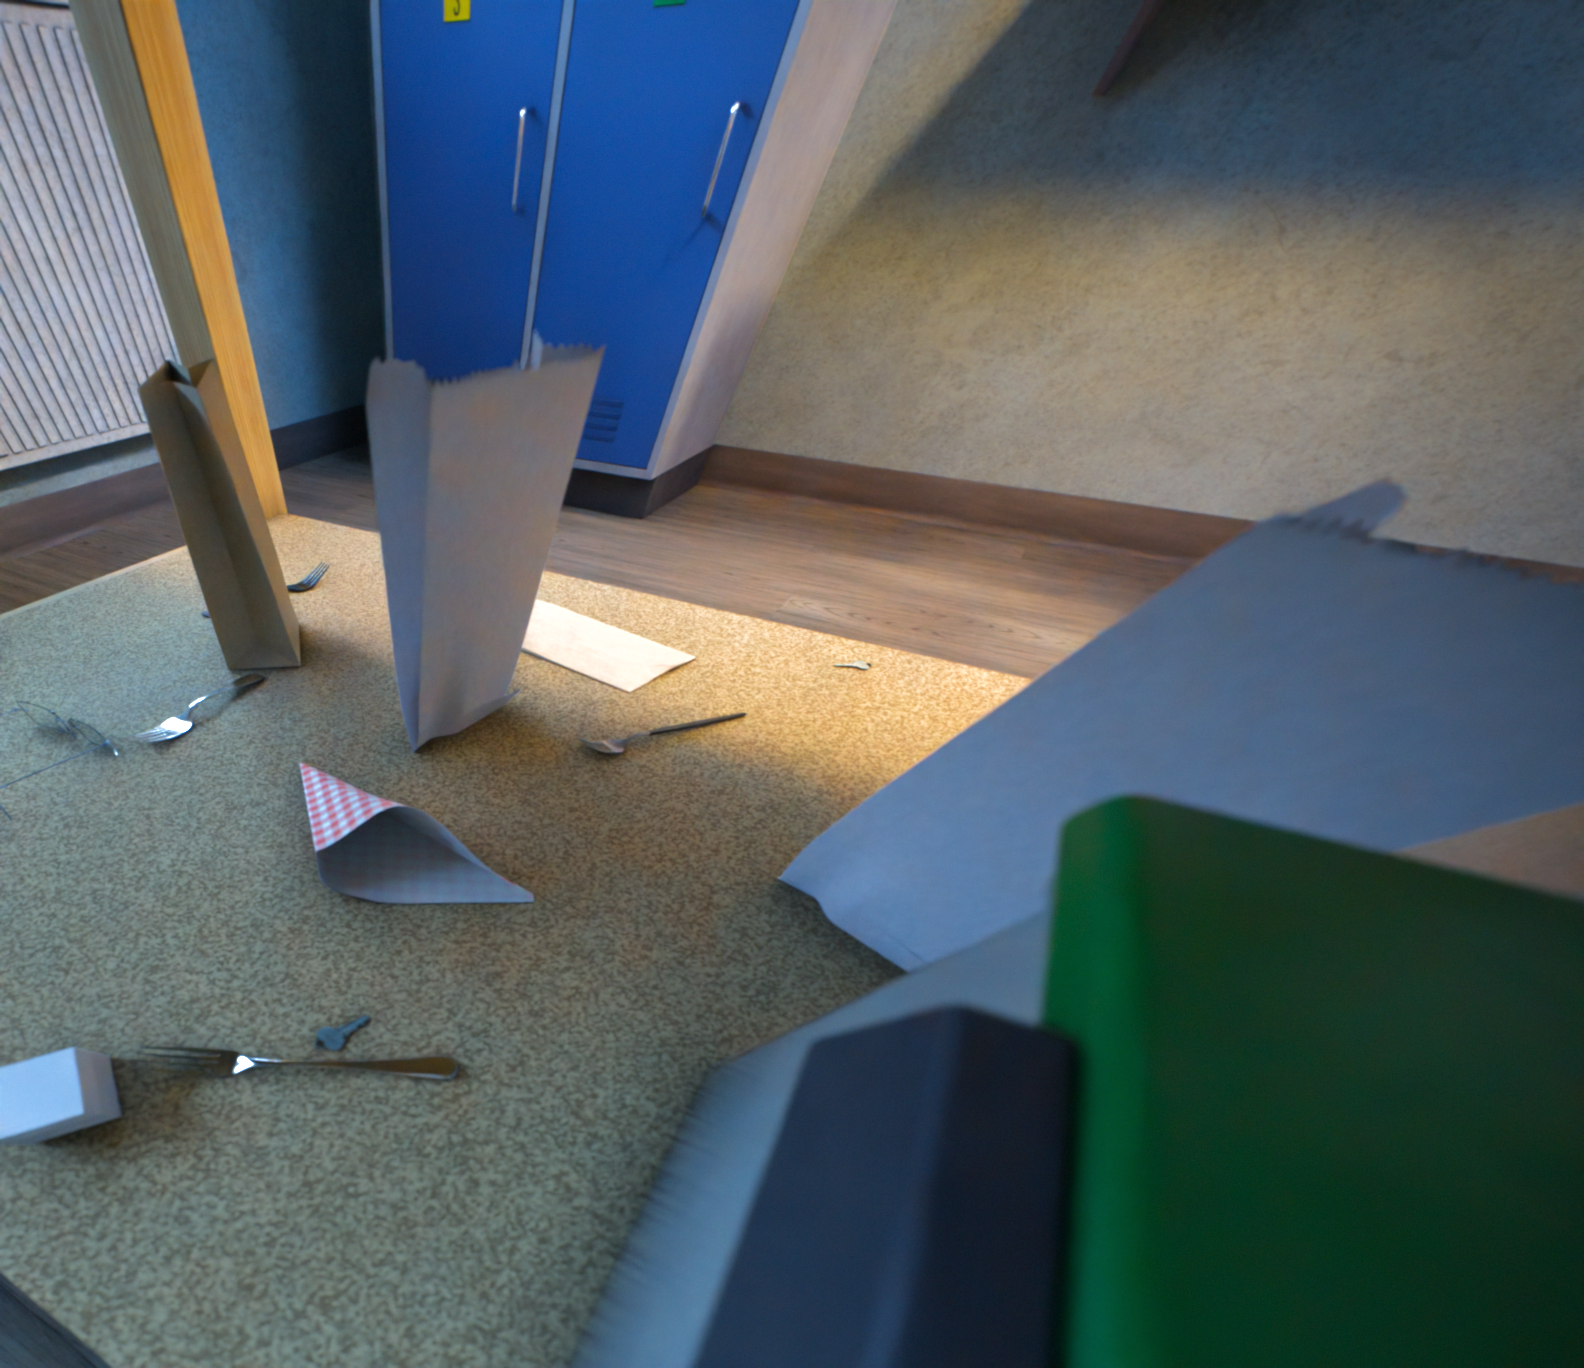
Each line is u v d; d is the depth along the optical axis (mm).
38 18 837
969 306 1097
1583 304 840
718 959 378
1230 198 896
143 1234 281
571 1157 303
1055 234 992
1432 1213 77
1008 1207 81
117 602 679
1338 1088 88
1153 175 910
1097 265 998
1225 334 995
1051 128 917
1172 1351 68
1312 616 170
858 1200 91
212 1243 279
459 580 361
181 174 541
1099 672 214
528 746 514
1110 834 125
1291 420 1035
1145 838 120
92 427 1191
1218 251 936
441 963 376
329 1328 258
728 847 439
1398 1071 89
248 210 1197
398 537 338
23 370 1058
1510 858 389
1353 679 170
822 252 1125
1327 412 1012
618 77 867
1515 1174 80
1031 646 1034
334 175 1276
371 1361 251
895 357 1194
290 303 1370
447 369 1296
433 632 384
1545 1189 79
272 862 429
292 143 1184
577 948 383
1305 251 903
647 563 1244
